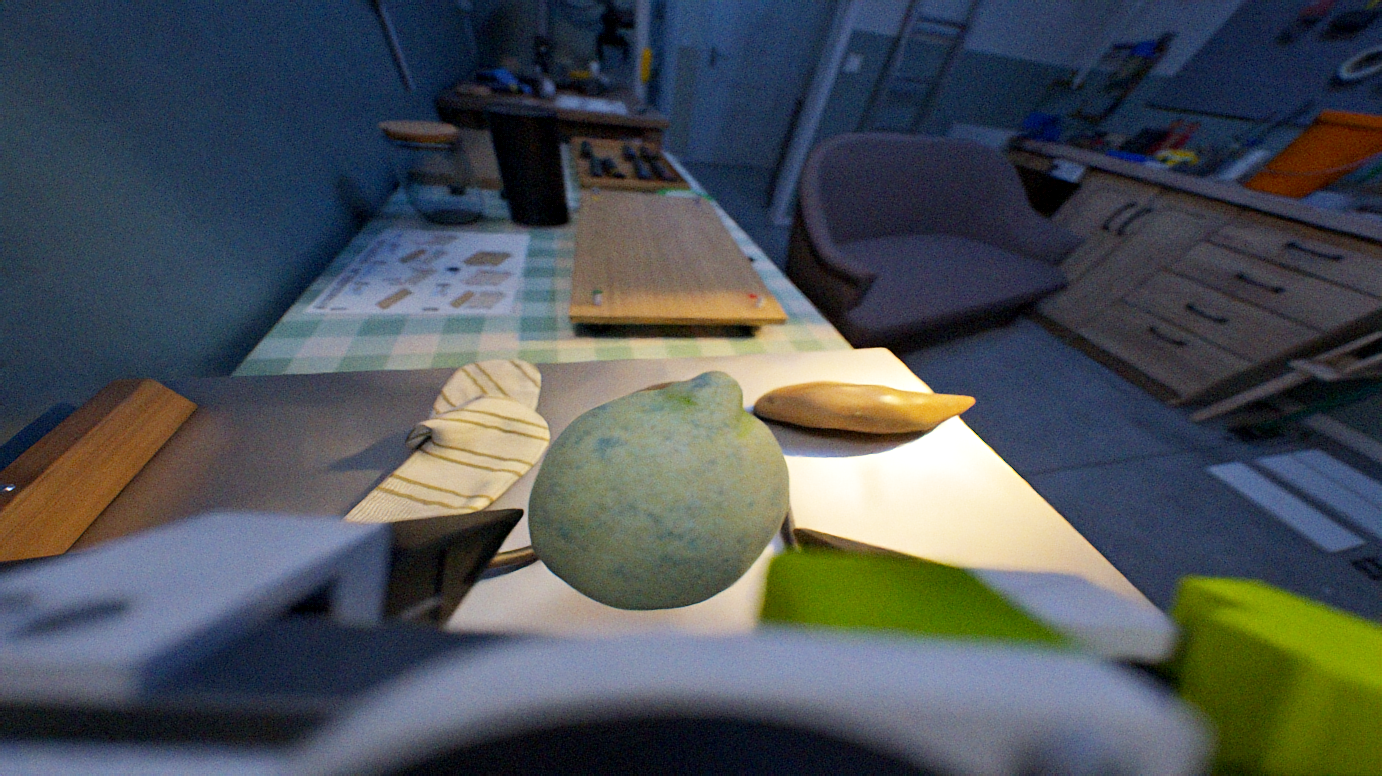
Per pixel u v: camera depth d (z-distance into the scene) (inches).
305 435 11.05
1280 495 53.13
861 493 11.71
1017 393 65.20
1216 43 72.21
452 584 3.09
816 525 10.73
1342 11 60.45
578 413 12.85
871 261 58.79
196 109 14.89
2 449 9.03
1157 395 69.32
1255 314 56.81
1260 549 46.60
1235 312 58.53
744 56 138.24
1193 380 63.37
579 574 3.86
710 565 3.73
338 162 23.88
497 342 17.40
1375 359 50.00
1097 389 68.88
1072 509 47.95
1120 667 1.98
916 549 10.53
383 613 2.30
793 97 151.48
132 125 12.59
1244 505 51.74
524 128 22.04
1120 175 68.94
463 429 10.70
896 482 12.18
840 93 89.92
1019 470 51.90
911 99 93.84
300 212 19.98
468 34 65.15
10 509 7.51
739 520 3.67
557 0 69.07
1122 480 52.67
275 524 2.07
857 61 84.71
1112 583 10.42
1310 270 52.15
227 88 16.41
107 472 9.06
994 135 89.62
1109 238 71.30
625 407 4.15
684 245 24.13
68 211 10.73
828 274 49.93
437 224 26.11
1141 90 82.74
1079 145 76.99
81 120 11.26
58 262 10.39
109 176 11.79
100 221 11.43
